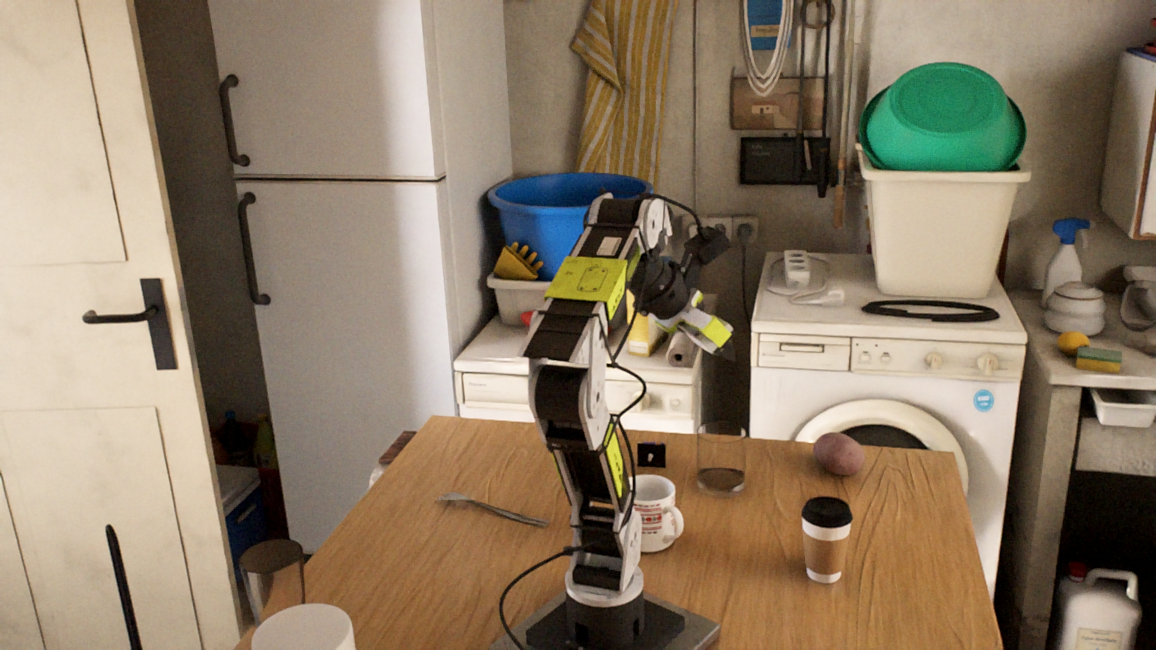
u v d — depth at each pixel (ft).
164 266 7.208
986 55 8.722
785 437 7.944
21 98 6.806
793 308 7.870
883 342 7.451
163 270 7.218
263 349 8.752
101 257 7.180
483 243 8.971
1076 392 7.547
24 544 8.000
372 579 4.560
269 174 8.170
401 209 7.991
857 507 4.986
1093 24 8.449
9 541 7.980
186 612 8.191
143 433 7.648
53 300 7.303
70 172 6.974
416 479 5.432
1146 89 7.708
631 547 3.875
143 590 8.123
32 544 7.999
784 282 8.495
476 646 4.085
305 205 8.181
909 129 7.607
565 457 3.686
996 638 4.007
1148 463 7.613
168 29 10.464
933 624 4.105
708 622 4.091
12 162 6.954
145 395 7.551
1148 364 7.528
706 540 4.757
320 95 7.826
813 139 9.258
